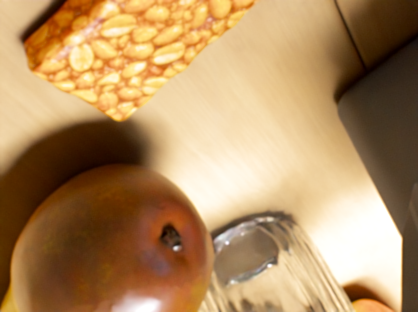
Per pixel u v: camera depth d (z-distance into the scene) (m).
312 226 0.438
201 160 0.352
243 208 0.395
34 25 0.261
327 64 0.340
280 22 0.309
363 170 0.417
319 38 0.325
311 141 0.377
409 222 0.140
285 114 0.353
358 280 0.516
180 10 0.262
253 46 0.312
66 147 0.310
